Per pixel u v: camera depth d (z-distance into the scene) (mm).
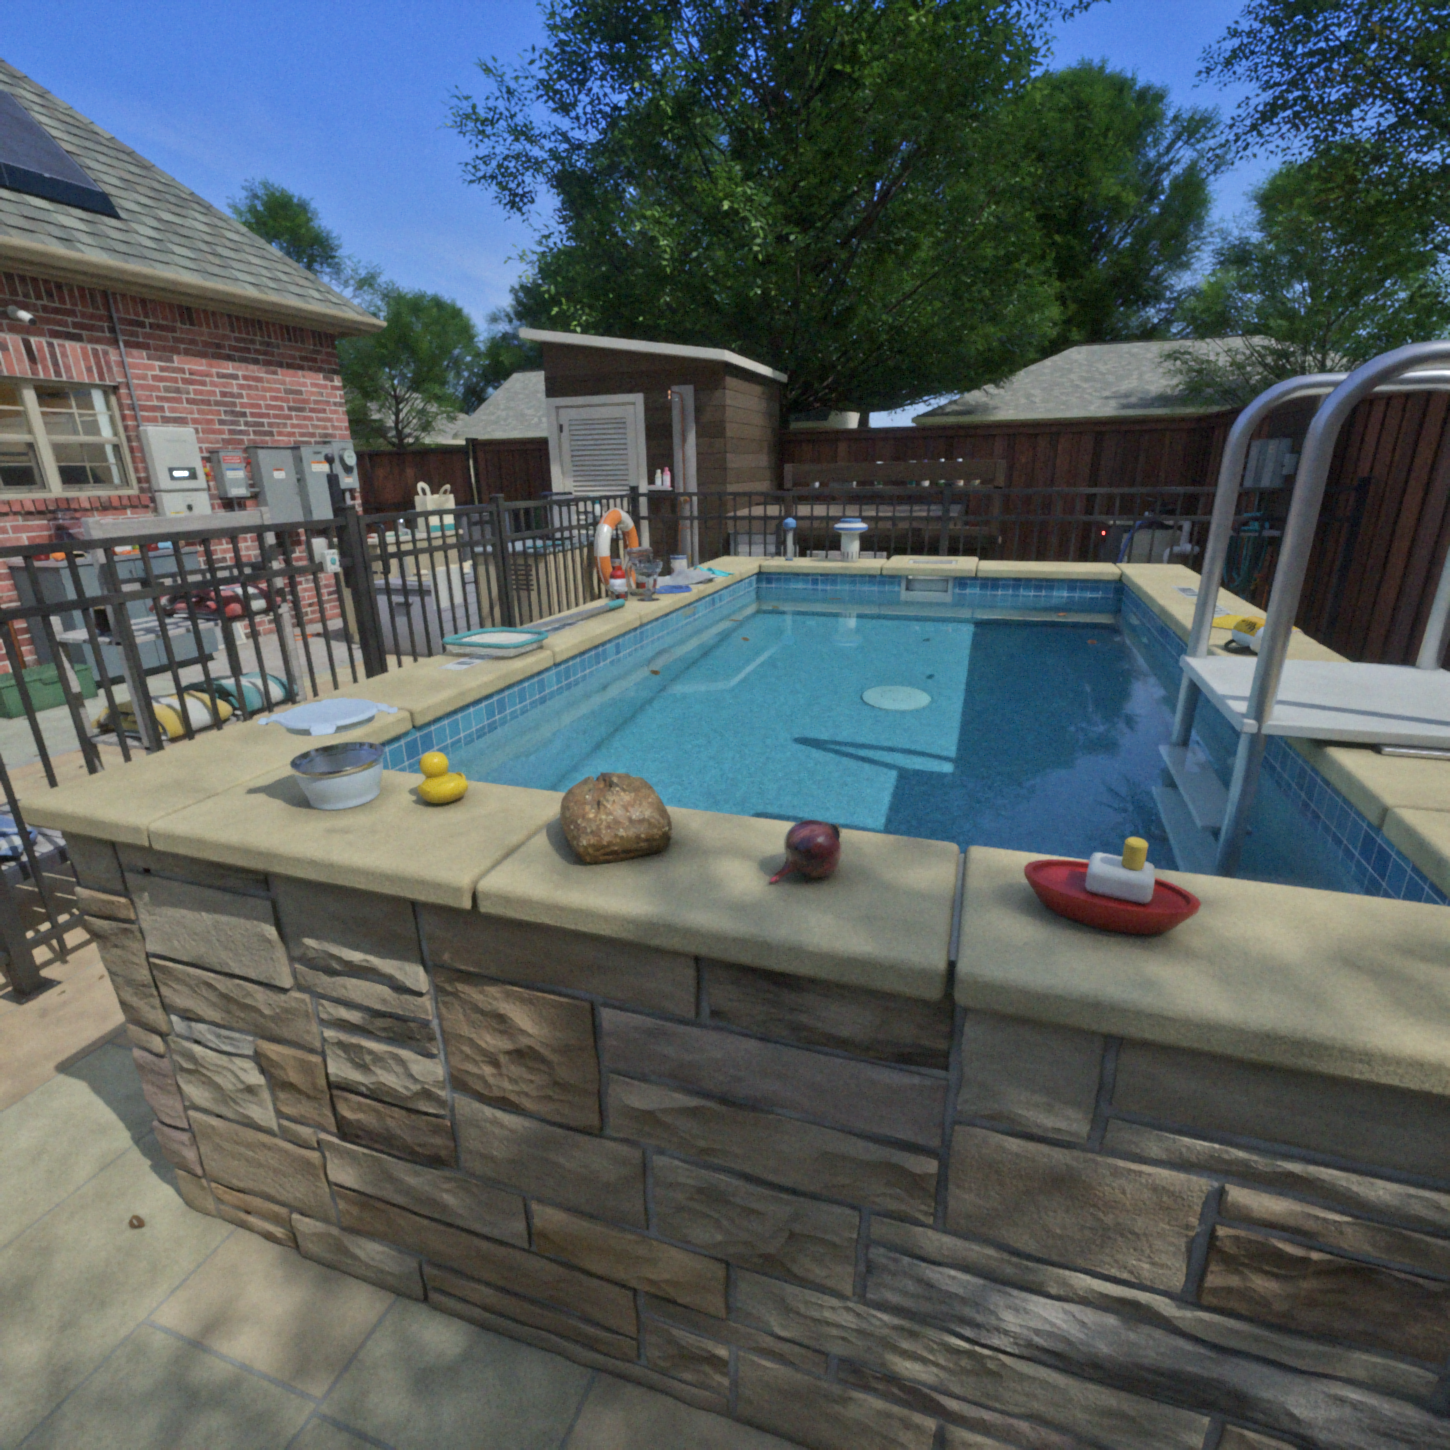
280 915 1183
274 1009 1252
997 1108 859
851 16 8782
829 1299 1050
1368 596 4296
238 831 1131
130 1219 1552
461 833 1110
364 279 32550
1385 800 1160
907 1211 951
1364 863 1219
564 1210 1181
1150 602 2924
